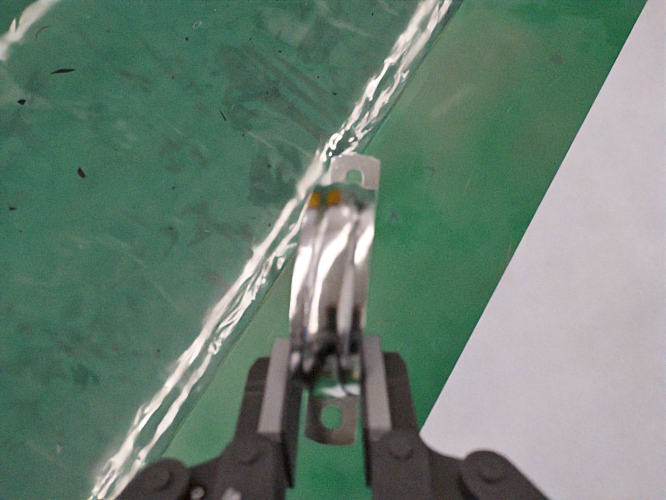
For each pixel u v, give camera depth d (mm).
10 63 1203
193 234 1129
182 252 1121
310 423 165
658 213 318
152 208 1139
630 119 330
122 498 101
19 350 1076
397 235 314
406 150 324
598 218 317
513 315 305
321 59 1214
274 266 1117
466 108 331
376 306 305
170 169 1157
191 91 1195
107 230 1128
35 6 1233
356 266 117
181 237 1127
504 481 99
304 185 1153
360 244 119
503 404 295
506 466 102
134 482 104
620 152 326
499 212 317
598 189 321
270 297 305
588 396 296
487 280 309
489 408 294
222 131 1176
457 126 328
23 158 1158
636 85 335
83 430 1047
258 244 1126
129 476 1031
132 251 1120
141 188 1148
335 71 1209
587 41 341
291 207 1143
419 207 317
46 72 1200
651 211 318
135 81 1198
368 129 1181
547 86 334
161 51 1213
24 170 1153
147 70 1204
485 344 301
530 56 338
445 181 321
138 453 1039
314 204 127
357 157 178
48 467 1032
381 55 1218
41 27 1222
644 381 298
